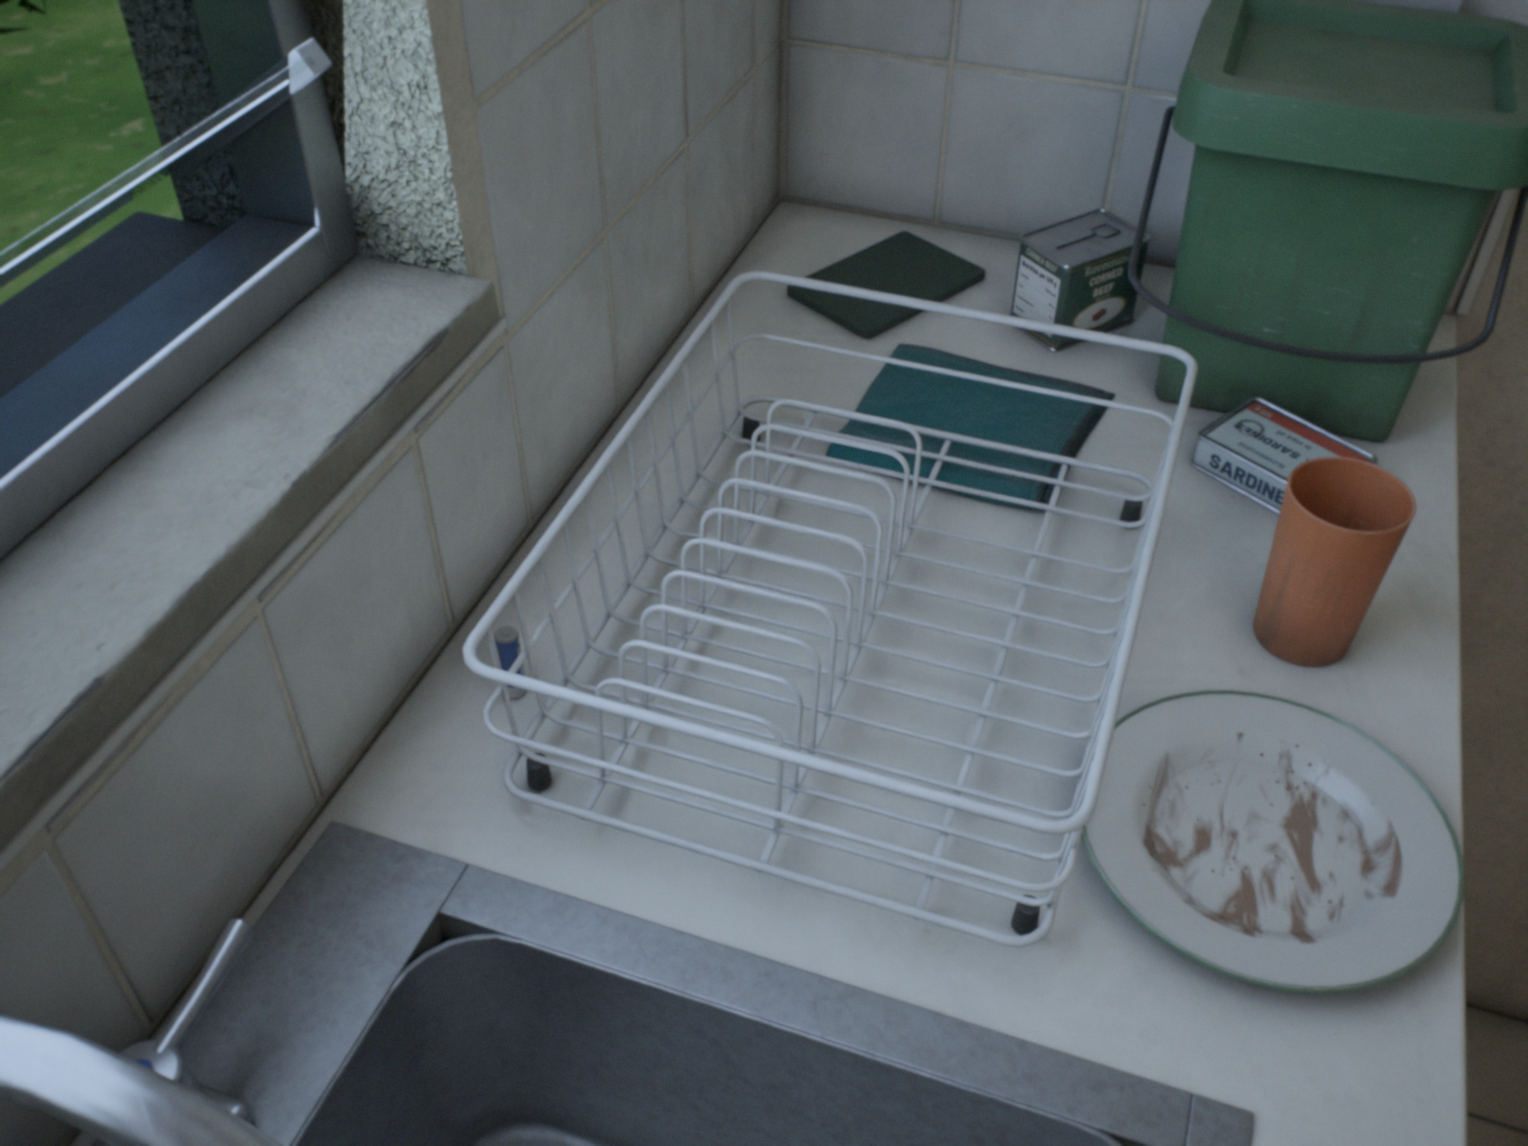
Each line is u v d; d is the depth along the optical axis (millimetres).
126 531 637
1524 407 1216
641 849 768
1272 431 1012
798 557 949
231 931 637
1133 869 740
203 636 652
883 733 831
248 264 755
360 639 790
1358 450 995
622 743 798
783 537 965
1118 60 1148
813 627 899
